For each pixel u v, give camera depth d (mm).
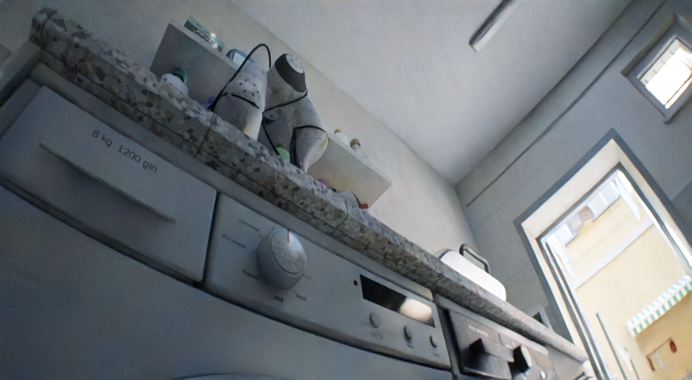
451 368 476
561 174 2469
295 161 963
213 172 355
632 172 2099
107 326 201
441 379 432
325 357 324
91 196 237
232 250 315
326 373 313
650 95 2036
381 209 1991
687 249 1570
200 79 1238
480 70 2641
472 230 3029
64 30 268
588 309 7596
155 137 321
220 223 322
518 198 2741
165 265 259
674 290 5414
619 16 2362
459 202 3256
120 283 224
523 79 2716
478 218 3021
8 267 167
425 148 3071
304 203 426
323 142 1031
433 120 2897
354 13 2299
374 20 2341
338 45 2431
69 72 287
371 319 395
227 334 267
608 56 2376
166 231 274
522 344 713
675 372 5216
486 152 3171
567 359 963
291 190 412
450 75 2651
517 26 2423
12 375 140
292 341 309
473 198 3117
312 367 307
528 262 2462
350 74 2578
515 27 2427
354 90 2662
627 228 7394
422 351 432
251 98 711
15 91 230
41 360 158
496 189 2966
